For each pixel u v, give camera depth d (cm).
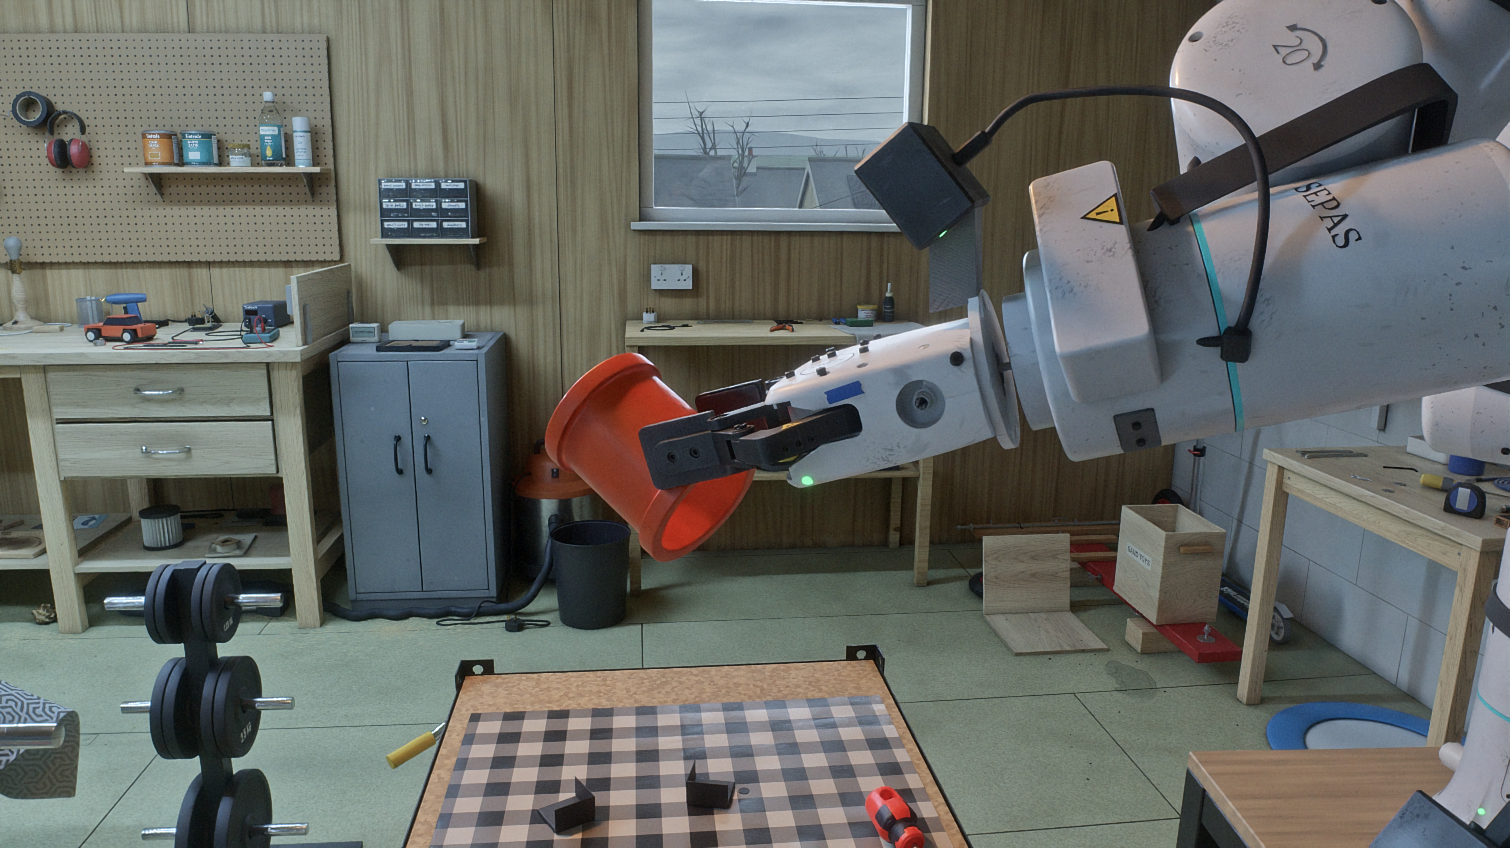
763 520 394.0
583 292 366.9
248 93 336.4
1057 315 39.1
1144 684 287.4
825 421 44.1
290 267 352.8
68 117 330.9
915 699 278.3
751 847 78.4
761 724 97.1
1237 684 287.3
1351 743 254.5
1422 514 208.9
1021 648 307.8
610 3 346.6
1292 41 41.9
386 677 286.2
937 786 88.0
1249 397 39.8
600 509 360.6
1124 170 380.8
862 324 358.7
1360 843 78.6
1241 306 38.5
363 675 287.1
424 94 345.8
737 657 302.8
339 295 338.4
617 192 360.7
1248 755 91.7
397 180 349.5
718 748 92.8
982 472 400.5
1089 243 40.2
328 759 243.4
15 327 330.8
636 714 98.7
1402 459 254.4
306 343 303.3
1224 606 343.7
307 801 226.0
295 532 310.3
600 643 310.9
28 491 358.3
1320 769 89.3
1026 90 369.9
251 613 327.7
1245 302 38.0
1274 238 38.5
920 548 356.8
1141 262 40.6
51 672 283.1
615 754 91.5
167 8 329.8
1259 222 38.1
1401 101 38.7
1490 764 75.4
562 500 346.6
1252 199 40.6
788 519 395.1
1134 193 383.2
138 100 332.5
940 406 44.3
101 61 328.5
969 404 43.0
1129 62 372.1
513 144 352.9
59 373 290.7
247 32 334.6
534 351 369.4
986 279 383.7
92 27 328.2
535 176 356.2
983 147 45.1
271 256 348.7
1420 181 37.1
